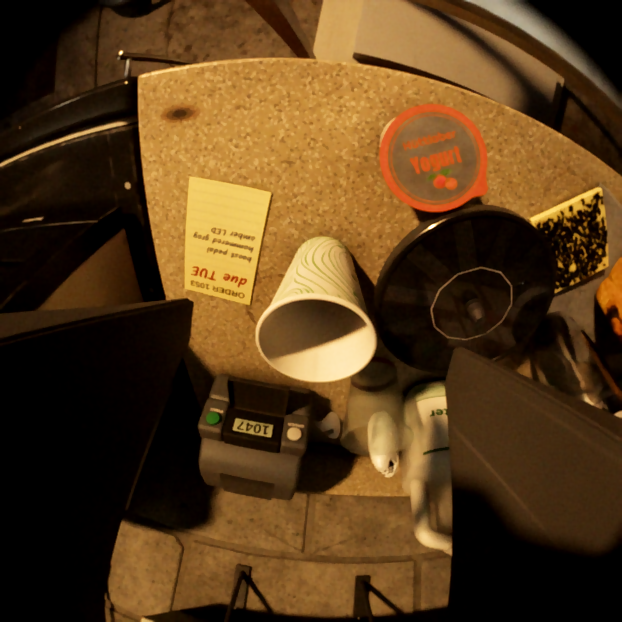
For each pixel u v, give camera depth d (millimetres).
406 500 484
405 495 475
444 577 355
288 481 340
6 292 158
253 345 361
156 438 538
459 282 199
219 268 291
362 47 550
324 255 224
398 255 190
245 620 293
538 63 442
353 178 224
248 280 298
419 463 305
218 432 328
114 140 253
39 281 189
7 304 152
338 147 209
